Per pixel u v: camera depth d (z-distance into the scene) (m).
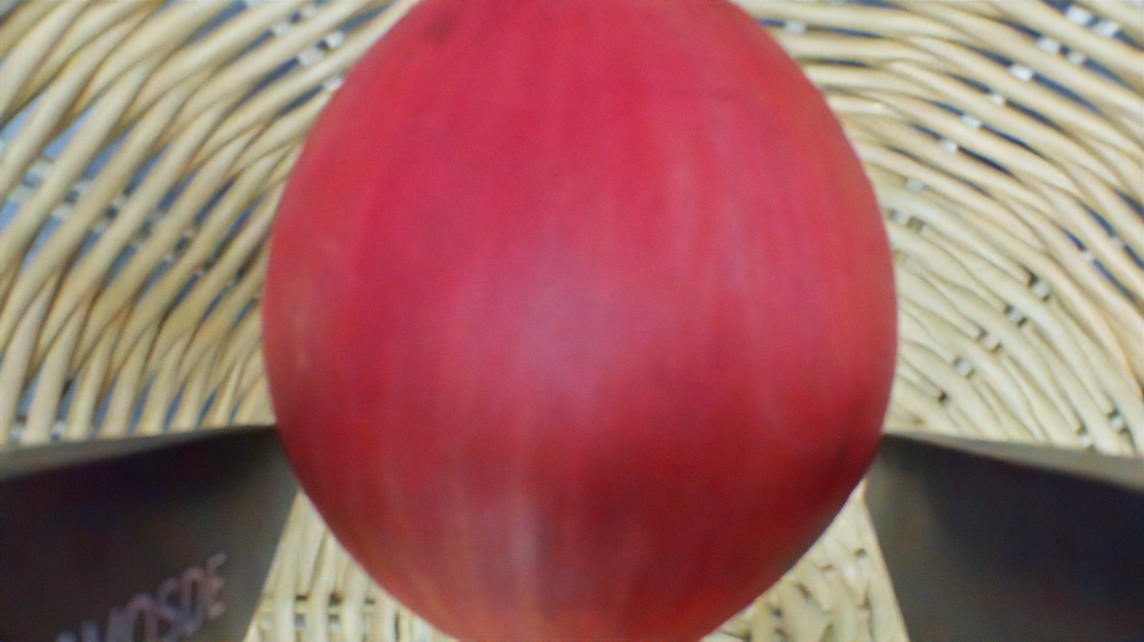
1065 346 0.144
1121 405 0.144
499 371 0.075
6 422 0.118
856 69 0.133
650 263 0.076
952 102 0.131
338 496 0.088
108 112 0.108
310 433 0.088
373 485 0.083
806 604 0.148
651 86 0.080
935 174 0.142
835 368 0.083
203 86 0.115
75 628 0.066
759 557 0.086
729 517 0.081
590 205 0.076
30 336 0.117
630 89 0.080
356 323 0.081
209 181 0.122
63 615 0.065
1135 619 0.057
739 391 0.078
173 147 0.117
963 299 0.145
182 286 0.128
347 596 0.150
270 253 0.095
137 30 0.106
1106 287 0.141
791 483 0.083
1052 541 0.067
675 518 0.079
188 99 0.114
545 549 0.079
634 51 0.082
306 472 0.091
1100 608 0.061
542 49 0.081
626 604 0.084
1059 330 0.144
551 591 0.082
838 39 0.128
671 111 0.080
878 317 0.089
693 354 0.076
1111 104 0.121
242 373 0.145
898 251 0.146
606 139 0.078
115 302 0.123
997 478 0.077
